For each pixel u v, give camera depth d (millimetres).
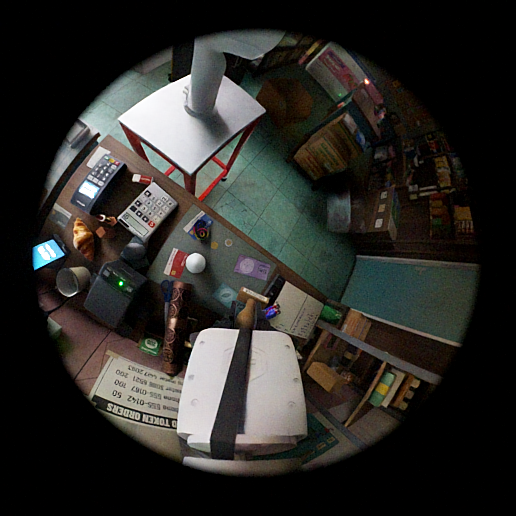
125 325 312
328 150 1104
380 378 398
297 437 56
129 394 191
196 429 51
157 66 726
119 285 269
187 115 354
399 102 1415
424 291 1156
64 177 232
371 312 1590
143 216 346
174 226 403
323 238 1787
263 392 80
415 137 1729
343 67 1243
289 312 608
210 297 462
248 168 1286
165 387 276
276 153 1416
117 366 233
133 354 308
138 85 710
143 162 342
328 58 1211
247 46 161
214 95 310
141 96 756
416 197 1647
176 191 398
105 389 159
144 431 135
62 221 237
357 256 2165
